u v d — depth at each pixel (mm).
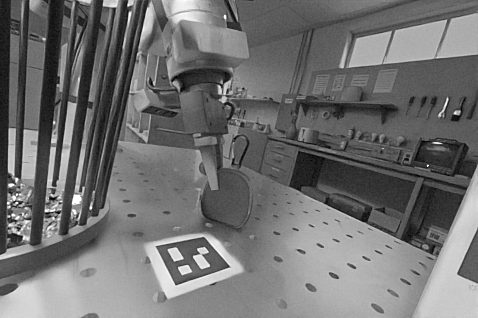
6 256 164
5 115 140
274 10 2989
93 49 169
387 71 2389
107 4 288
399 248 389
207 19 271
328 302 215
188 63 270
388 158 2194
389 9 2446
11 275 168
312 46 3276
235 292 201
